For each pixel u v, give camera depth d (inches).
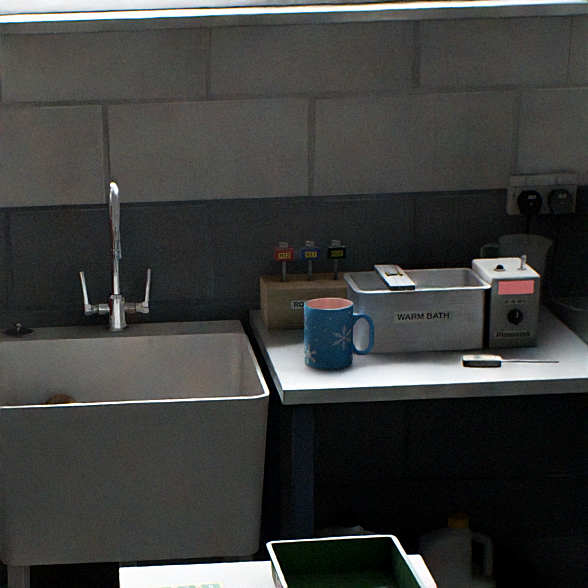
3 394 139.71
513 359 126.12
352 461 149.29
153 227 140.98
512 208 140.39
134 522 125.17
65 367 139.55
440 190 141.04
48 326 143.67
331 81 137.31
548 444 149.50
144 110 137.47
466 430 148.70
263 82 137.10
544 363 124.83
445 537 142.59
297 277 139.18
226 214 140.84
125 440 122.39
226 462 123.48
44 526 124.97
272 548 85.33
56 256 141.52
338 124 138.56
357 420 147.91
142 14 135.10
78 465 123.04
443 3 136.62
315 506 150.67
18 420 121.36
